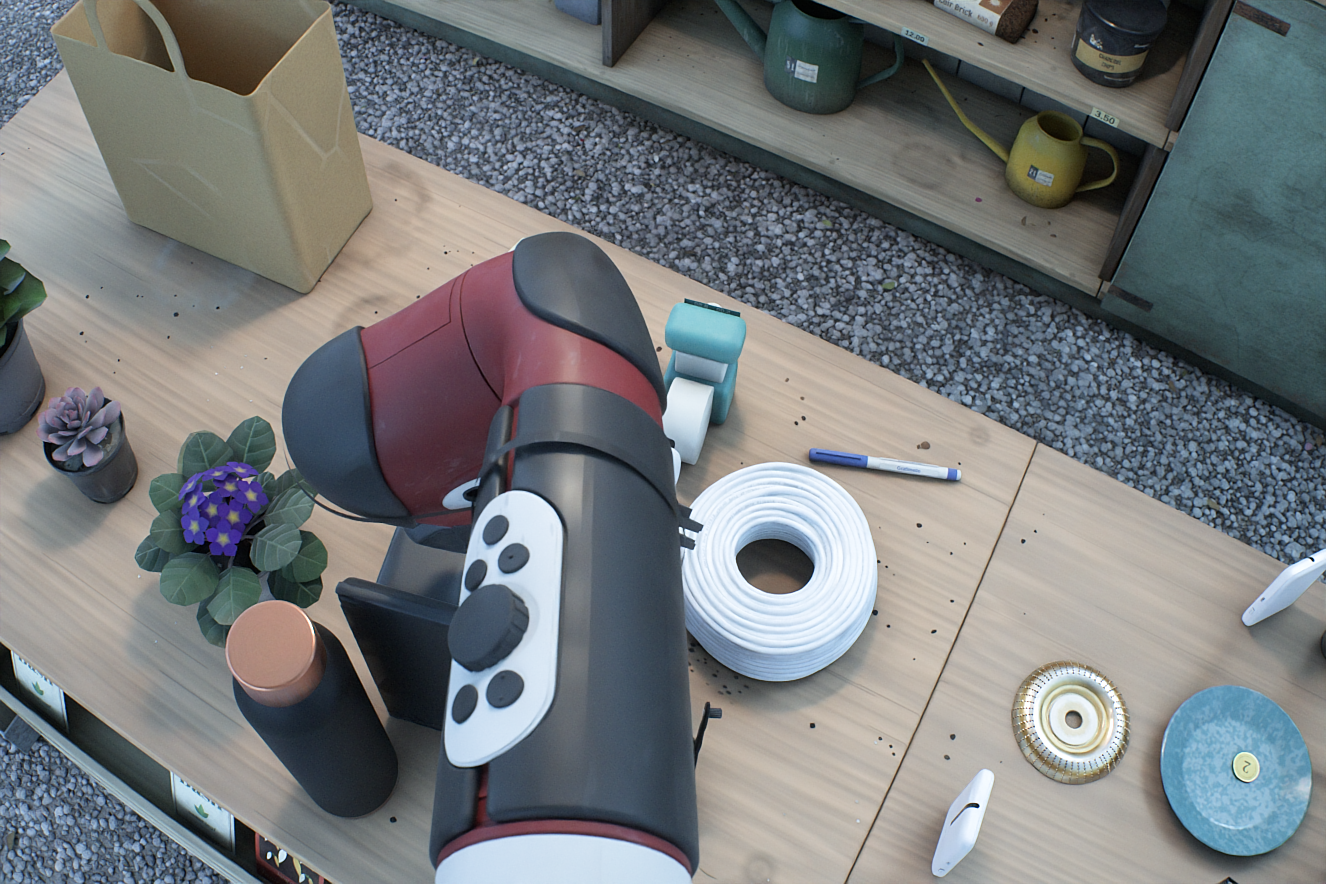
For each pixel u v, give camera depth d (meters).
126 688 0.974
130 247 1.220
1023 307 2.379
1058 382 2.287
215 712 0.967
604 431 0.483
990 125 2.500
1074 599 1.043
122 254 1.215
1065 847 0.928
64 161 1.285
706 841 0.929
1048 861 0.922
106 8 1.080
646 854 0.380
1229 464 2.203
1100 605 1.040
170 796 1.151
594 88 2.609
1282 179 1.843
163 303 1.182
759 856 0.923
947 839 0.881
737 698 0.991
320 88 1.070
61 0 2.835
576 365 0.507
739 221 2.469
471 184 1.270
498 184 2.501
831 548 1.001
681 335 1.047
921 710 0.989
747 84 2.535
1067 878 0.915
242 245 1.169
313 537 0.958
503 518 0.454
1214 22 1.756
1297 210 1.869
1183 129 1.883
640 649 0.425
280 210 1.088
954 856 0.855
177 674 0.983
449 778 0.402
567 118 2.614
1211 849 0.925
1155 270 2.139
